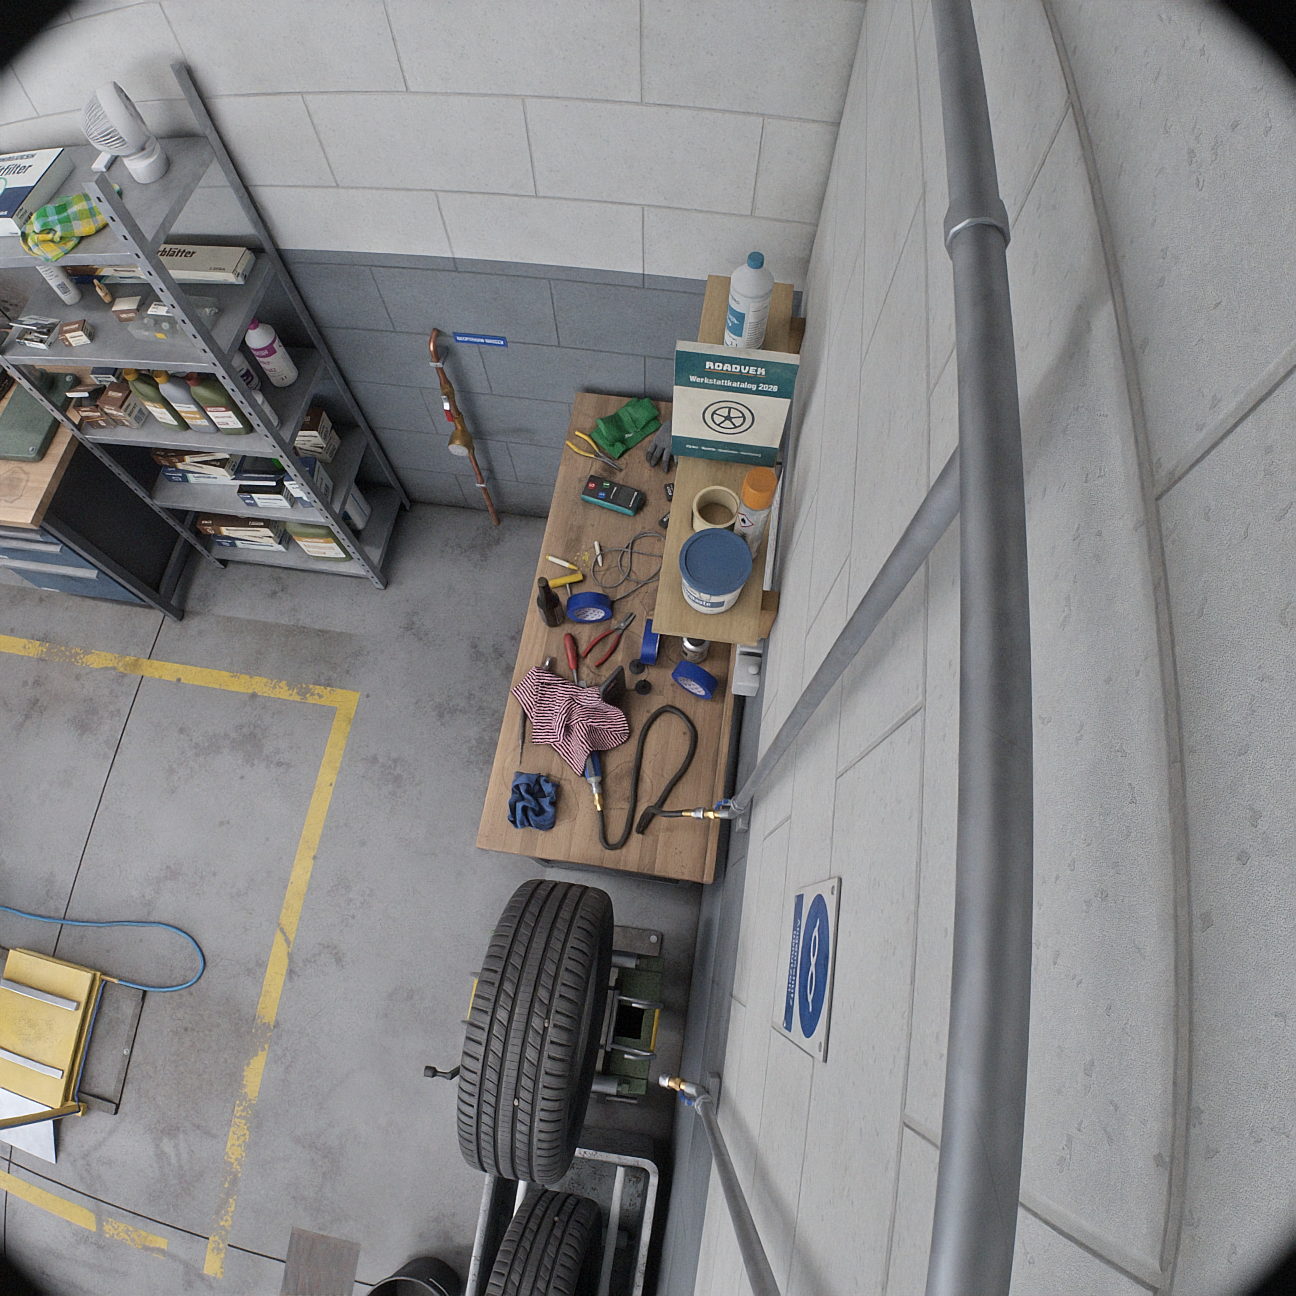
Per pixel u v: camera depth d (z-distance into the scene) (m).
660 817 1.854
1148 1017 0.216
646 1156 1.995
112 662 2.910
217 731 2.811
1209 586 0.220
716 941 1.777
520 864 2.641
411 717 2.827
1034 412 0.371
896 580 0.482
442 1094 2.386
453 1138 2.339
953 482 0.380
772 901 1.014
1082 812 0.278
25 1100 2.264
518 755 1.909
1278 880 0.174
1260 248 0.202
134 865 2.635
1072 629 0.307
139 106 1.525
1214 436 0.223
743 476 1.523
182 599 3.003
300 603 2.992
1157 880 0.225
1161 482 0.252
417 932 2.563
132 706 2.853
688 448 1.514
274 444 2.101
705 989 1.888
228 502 2.556
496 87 1.449
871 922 0.538
